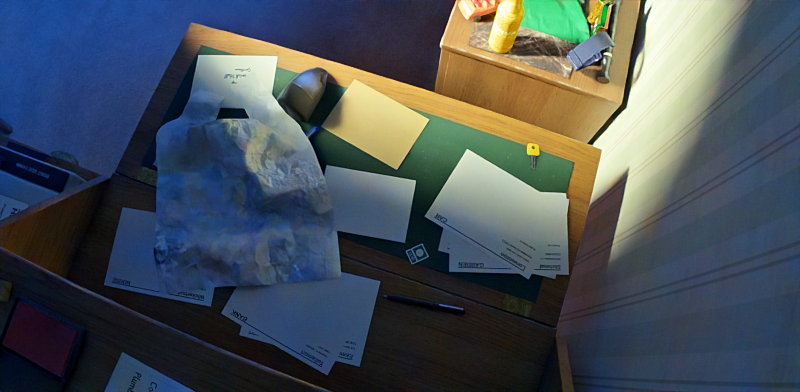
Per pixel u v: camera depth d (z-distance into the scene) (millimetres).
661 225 811
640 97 1129
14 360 633
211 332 941
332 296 957
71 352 631
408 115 1050
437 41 1943
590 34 1235
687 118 829
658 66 1059
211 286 961
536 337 937
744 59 670
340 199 1005
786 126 526
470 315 949
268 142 989
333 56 1928
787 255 463
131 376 633
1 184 981
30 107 1889
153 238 986
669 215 791
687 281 663
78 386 629
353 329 942
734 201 602
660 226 814
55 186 997
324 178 994
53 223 884
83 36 1969
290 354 932
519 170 1021
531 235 983
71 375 633
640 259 853
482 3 1246
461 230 987
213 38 1103
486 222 990
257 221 991
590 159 1028
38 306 642
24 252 826
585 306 1058
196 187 1000
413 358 930
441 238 985
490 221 991
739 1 727
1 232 758
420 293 960
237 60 1085
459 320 947
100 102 1889
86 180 1156
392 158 1026
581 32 1246
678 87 909
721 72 739
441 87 1444
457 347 934
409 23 1964
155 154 1032
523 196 1003
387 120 1047
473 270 968
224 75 1076
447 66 1332
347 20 1969
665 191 837
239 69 1079
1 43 1973
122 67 1927
